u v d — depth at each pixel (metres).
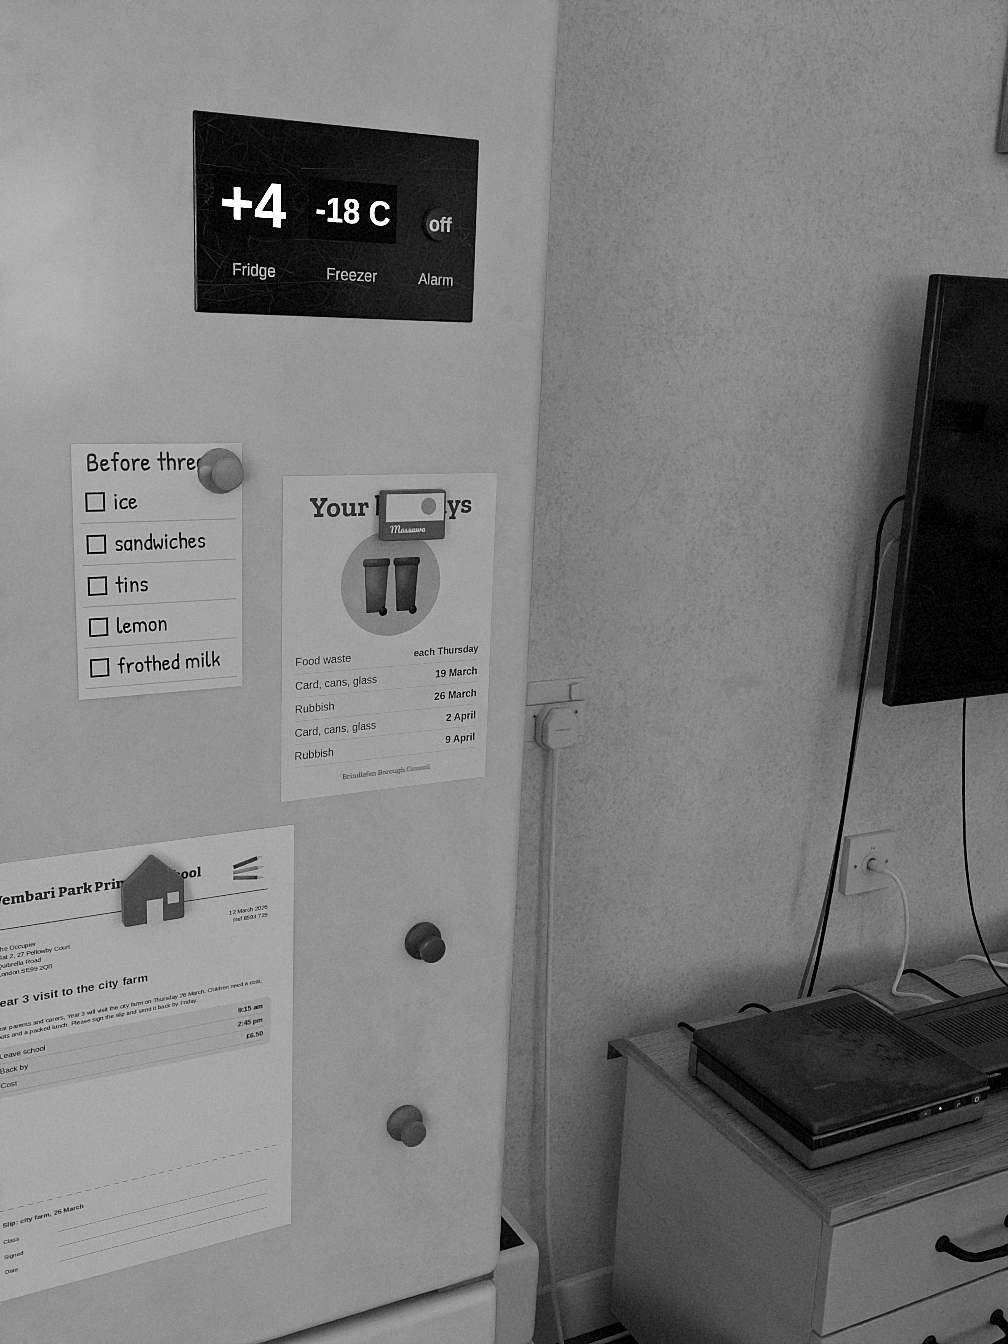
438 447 0.926
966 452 1.902
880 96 1.831
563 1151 2.000
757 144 1.762
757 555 1.912
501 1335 1.643
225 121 0.815
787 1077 1.706
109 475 0.831
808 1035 1.808
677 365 1.783
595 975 1.952
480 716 0.988
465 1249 1.094
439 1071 1.043
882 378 1.941
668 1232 1.866
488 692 0.987
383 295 0.883
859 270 1.880
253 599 0.891
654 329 1.756
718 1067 1.765
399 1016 1.016
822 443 1.919
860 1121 1.644
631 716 1.878
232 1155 0.978
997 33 1.895
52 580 0.831
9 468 0.805
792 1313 1.646
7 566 0.817
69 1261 0.939
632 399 1.764
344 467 0.899
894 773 2.129
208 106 0.810
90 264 0.800
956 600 1.957
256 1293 1.014
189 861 0.912
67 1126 0.915
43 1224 0.924
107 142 0.789
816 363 1.883
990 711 2.194
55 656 0.842
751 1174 1.695
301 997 0.975
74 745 0.860
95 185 0.791
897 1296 1.653
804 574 1.958
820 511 1.945
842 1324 1.618
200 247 0.825
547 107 0.906
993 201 1.959
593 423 1.746
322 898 0.964
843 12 1.775
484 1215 1.095
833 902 2.133
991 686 2.030
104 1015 0.909
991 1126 1.740
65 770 0.861
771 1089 1.680
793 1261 1.637
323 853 0.956
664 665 1.883
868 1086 1.694
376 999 1.003
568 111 1.634
